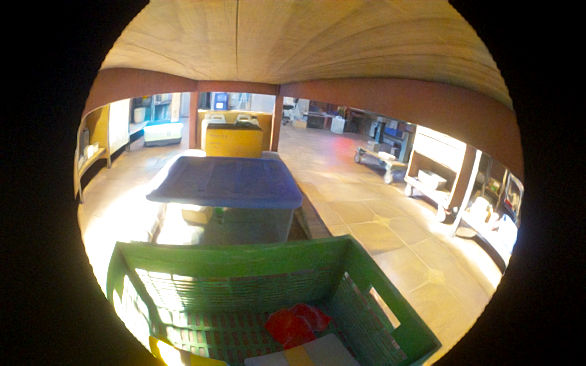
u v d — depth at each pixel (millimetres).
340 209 1340
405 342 194
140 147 1932
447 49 122
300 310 398
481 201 914
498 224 825
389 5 96
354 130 5274
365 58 296
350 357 223
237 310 378
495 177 1857
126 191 1024
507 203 1333
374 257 915
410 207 1496
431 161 1720
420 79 305
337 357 224
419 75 280
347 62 361
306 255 367
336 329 361
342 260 406
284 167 696
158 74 533
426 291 672
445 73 200
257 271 345
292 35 239
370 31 169
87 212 593
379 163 2610
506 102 102
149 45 194
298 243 355
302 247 355
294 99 4592
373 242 1032
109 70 183
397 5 91
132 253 245
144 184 1181
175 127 2067
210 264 307
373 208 1411
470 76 148
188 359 166
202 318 326
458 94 223
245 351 277
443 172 1612
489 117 165
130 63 259
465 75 157
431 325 474
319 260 385
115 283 163
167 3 80
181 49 288
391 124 4561
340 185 1731
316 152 2659
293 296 413
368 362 259
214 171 588
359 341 308
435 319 499
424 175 1594
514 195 1282
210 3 117
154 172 1394
